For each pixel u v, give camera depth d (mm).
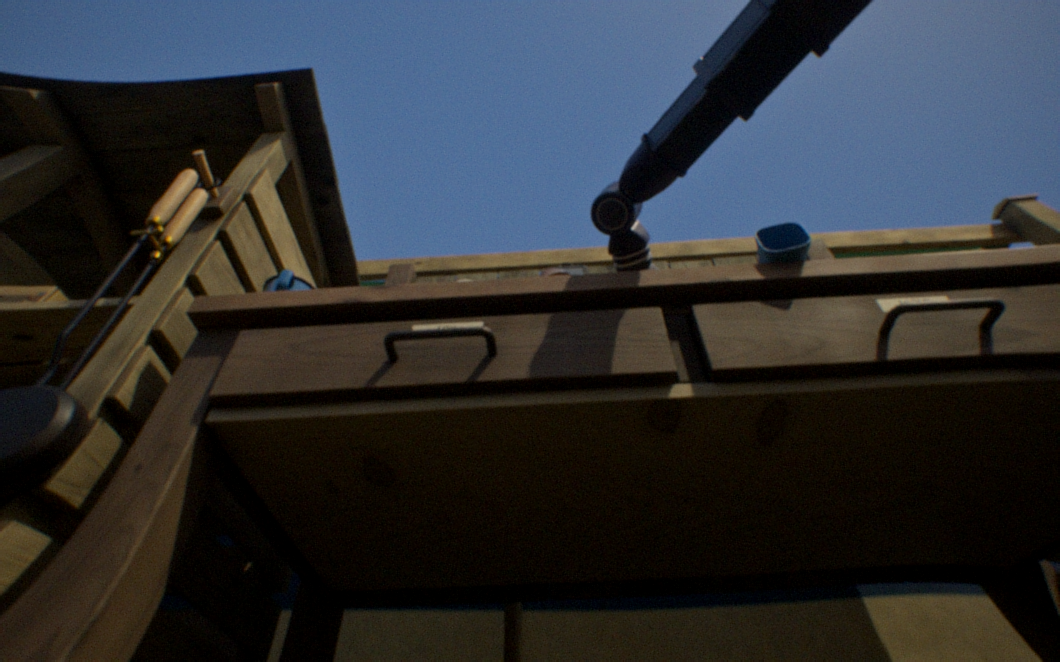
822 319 684
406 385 650
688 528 838
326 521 811
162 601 1162
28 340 861
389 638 1090
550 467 726
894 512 819
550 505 790
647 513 807
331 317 761
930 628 1080
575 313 720
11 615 508
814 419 663
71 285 1458
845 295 739
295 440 678
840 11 635
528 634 1106
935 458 725
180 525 601
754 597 1149
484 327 651
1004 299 689
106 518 563
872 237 2165
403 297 746
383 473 729
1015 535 863
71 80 1229
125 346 745
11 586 573
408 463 715
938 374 634
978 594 1113
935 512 821
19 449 565
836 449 706
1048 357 629
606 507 795
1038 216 2064
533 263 2183
